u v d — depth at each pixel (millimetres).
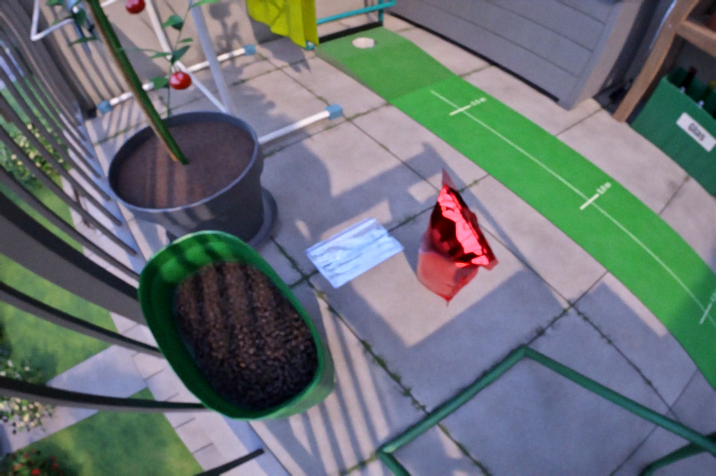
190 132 694
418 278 763
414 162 955
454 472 557
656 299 726
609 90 1185
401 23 1407
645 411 430
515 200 888
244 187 611
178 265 478
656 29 927
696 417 547
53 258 320
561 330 703
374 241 824
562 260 794
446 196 595
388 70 1152
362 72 1136
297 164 952
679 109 855
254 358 442
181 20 503
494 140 999
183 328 476
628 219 851
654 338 678
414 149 982
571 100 1049
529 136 1012
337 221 853
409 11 1335
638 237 821
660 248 802
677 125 897
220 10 1097
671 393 597
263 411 374
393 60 1177
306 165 950
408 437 580
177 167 641
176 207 593
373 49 1192
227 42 1224
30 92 536
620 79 1158
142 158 658
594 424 587
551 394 631
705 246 808
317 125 1036
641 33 912
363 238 828
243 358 450
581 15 813
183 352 426
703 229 840
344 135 1012
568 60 960
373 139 1003
